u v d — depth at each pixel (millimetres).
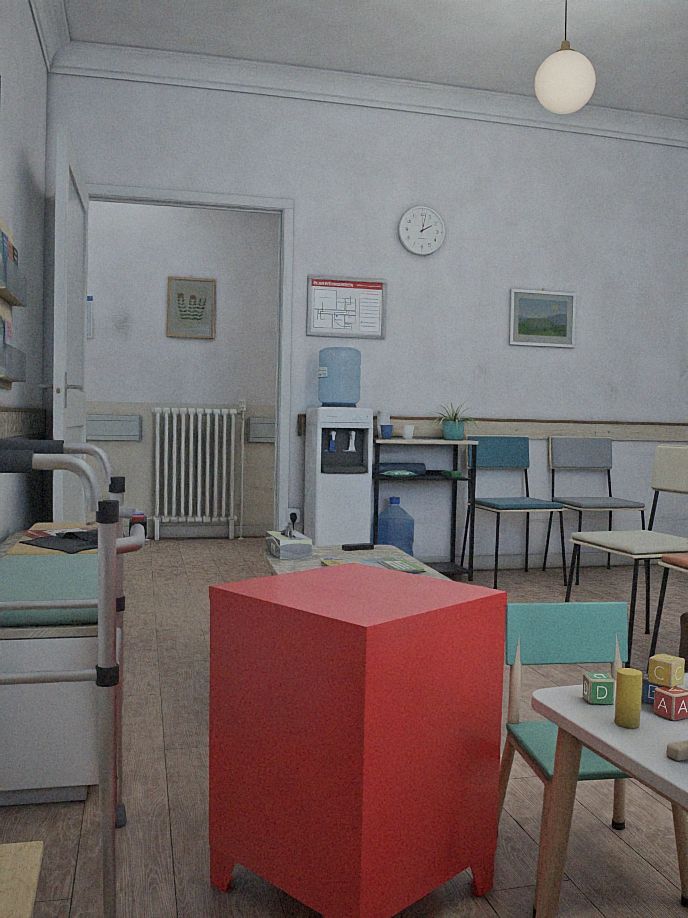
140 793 1932
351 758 1281
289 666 1378
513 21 3859
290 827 1387
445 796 1426
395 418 4770
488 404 4931
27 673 1238
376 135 4672
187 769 2074
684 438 5264
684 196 5189
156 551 5416
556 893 1300
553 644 1743
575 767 1279
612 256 5083
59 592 1989
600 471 5143
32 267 3834
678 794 972
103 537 1246
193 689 2692
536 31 3953
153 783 1988
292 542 2814
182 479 5890
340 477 4359
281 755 1398
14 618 1811
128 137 4340
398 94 4653
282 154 4547
